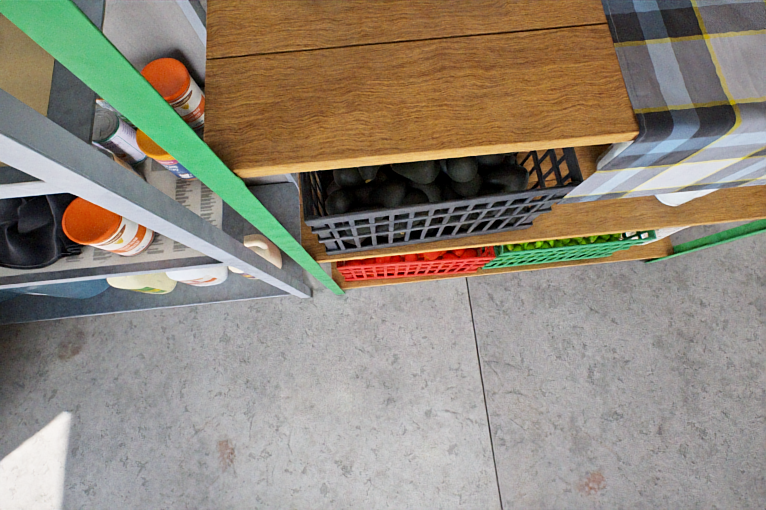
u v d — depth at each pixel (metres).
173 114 0.279
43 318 1.321
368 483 1.291
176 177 0.819
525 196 0.630
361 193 0.798
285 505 1.277
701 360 1.381
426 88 0.409
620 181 0.520
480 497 1.277
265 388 1.370
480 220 0.739
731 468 1.293
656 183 0.542
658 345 1.395
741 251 1.481
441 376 1.375
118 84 0.243
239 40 0.427
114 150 0.762
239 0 0.441
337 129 0.397
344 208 0.767
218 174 0.380
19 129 0.297
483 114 0.400
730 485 1.280
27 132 0.304
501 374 1.375
